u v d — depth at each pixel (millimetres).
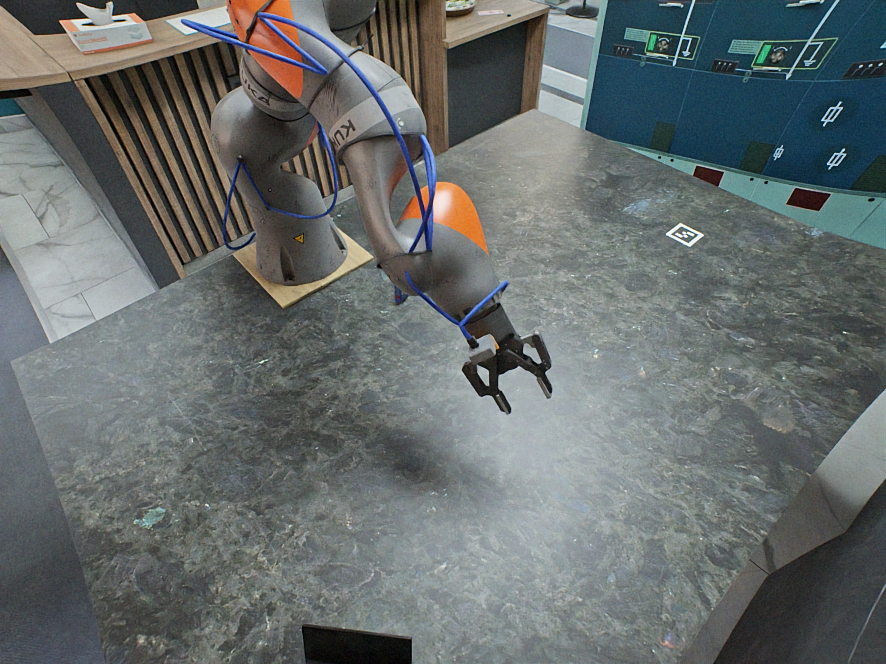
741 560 809
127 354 1169
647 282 1249
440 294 752
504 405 818
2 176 3300
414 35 2632
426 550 845
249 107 1013
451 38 2582
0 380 2154
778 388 1024
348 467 952
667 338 1126
